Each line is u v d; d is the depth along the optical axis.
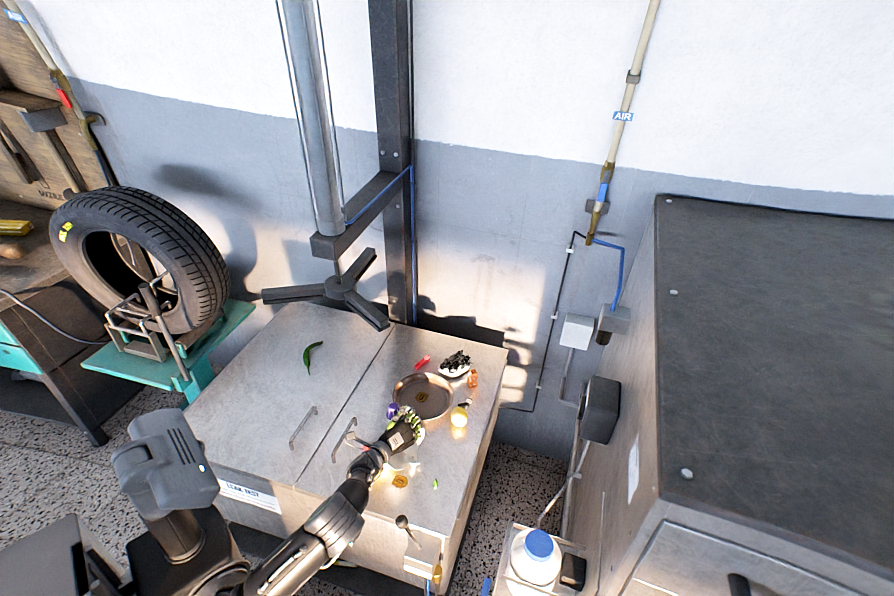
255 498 1.564
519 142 1.495
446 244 1.806
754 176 1.363
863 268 1.162
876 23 1.146
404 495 1.405
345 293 1.369
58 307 2.036
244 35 1.566
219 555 1.004
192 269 1.706
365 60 1.492
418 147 1.607
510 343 2.012
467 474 1.461
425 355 1.838
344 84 1.558
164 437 0.882
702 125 1.324
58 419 2.363
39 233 2.196
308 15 0.966
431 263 1.883
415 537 1.345
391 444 1.360
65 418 2.367
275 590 0.940
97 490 2.222
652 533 0.794
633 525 0.844
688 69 1.260
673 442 0.773
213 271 1.780
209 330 2.089
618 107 1.357
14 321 1.915
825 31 1.163
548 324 1.889
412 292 1.962
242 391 1.686
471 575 1.965
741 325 0.996
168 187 2.068
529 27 1.308
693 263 1.165
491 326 1.987
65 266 1.879
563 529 1.545
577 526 1.522
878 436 0.804
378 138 1.521
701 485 0.719
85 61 1.817
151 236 1.636
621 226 1.559
